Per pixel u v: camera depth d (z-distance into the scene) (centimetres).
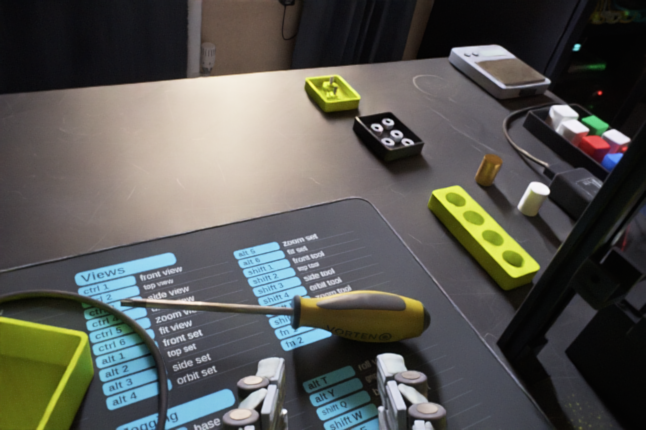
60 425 30.7
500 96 75.2
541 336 41.0
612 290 32.8
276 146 58.3
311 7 176.6
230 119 60.7
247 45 188.5
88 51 152.9
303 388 37.0
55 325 37.4
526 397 39.5
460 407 37.9
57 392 29.8
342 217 50.9
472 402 38.4
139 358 36.6
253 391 24.6
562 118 69.2
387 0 185.4
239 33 184.1
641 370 38.2
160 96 61.8
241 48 188.2
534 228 55.3
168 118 58.8
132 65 162.9
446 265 49.0
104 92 60.5
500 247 49.3
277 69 200.9
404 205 54.5
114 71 159.4
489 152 64.9
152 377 35.7
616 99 204.8
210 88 64.9
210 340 38.5
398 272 46.8
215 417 34.4
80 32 149.4
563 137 66.2
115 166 51.4
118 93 60.8
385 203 54.2
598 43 210.8
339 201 52.6
